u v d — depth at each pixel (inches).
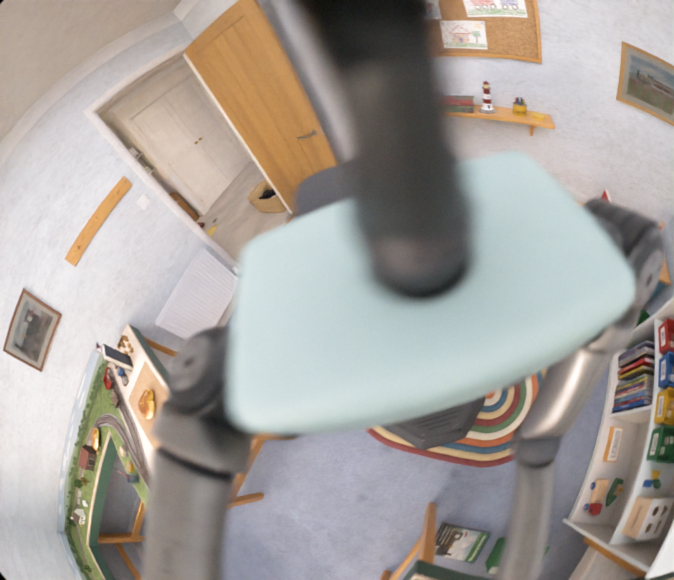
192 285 67.61
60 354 34.88
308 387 5.15
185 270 67.52
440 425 39.19
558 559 17.28
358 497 44.05
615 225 5.30
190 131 114.72
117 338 50.74
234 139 142.78
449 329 4.75
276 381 5.46
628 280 3.44
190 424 6.88
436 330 4.84
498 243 5.28
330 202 10.37
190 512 5.22
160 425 6.69
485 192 6.18
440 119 2.25
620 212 5.27
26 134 15.35
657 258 4.12
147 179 49.13
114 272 47.83
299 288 6.65
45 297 30.69
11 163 14.49
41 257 28.52
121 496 45.94
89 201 37.27
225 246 111.56
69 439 33.20
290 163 73.55
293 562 36.87
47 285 30.97
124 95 67.52
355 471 47.75
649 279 4.56
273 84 47.25
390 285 5.44
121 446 30.91
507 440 39.80
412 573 13.79
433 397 4.67
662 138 13.96
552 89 25.88
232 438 8.17
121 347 48.32
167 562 3.45
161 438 6.32
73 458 32.74
